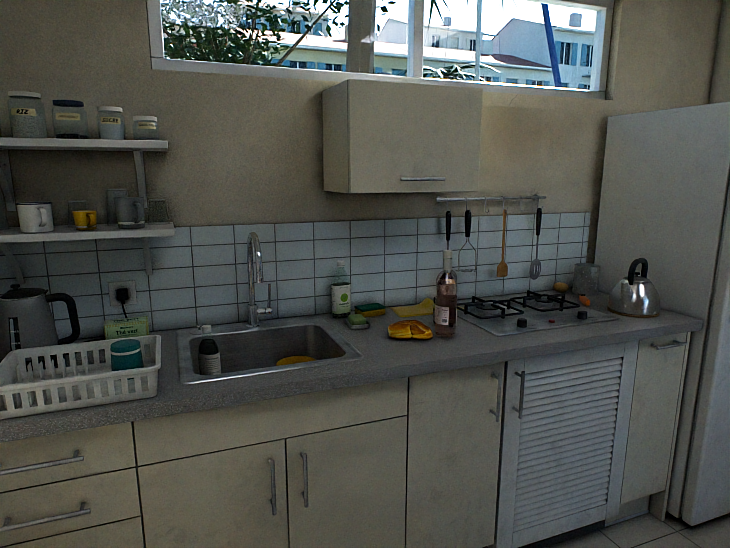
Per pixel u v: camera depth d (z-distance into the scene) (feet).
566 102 7.448
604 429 6.358
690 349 6.624
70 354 4.652
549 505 6.246
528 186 7.488
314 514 5.001
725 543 6.689
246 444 4.594
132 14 5.251
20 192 5.193
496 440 5.689
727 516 7.213
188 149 5.696
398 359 5.047
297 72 6.110
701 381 6.558
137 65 5.356
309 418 4.777
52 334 4.890
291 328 6.132
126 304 5.739
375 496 5.229
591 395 6.152
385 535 5.374
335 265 6.584
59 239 4.711
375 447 5.112
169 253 5.810
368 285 6.814
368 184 5.514
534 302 7.130
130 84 5.366
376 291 6.875
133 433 4.271
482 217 7.268
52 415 3.883
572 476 6.286
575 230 7.945
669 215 6.758
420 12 6.526
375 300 6.896
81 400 3.986
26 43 4.974
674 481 6.987
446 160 5.805
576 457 6.245
